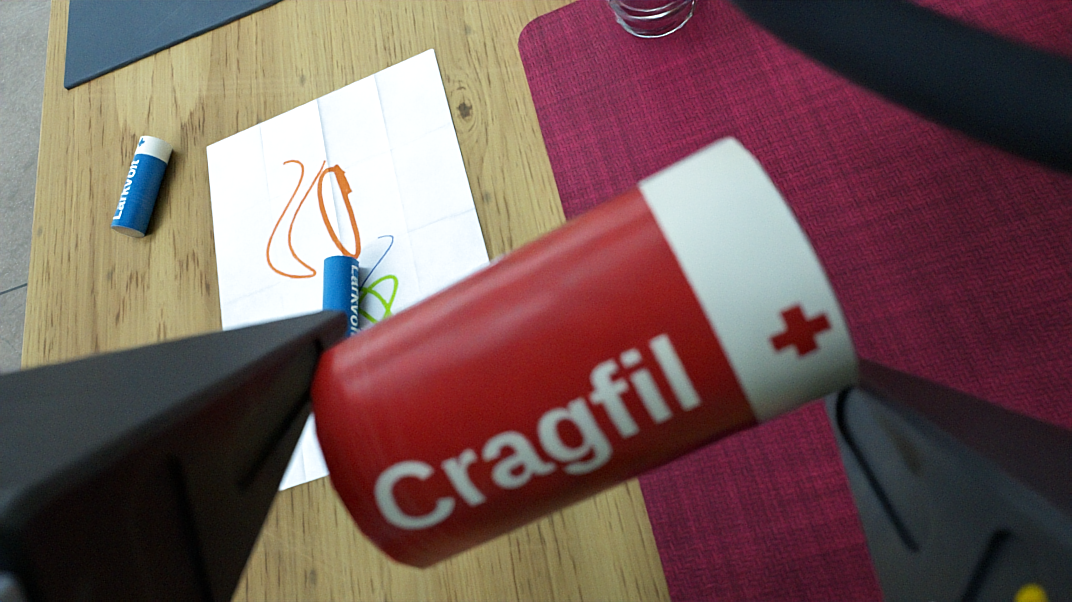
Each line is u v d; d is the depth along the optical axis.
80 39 0.375
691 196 0.071
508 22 0.300
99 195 0.337
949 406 0.073
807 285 0.065
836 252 0.228
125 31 0.367
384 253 0.279
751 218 0.067
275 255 0.295
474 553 0.232
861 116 0.240
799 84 0.251
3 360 1.553
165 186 0.327
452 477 0.074
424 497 0.075
